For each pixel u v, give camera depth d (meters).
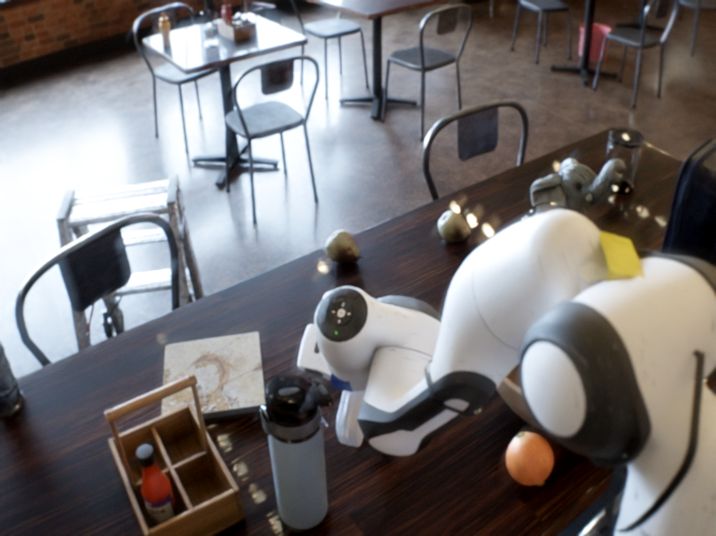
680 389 0.461
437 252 1.605
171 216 2.153
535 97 4.953
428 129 4.483
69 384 1.266
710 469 0.427
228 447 1.138
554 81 5.247
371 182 3.889
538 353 0.473
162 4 6.474
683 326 0.467
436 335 0.839
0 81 5.805
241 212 3.656
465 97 4.955
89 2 6.017
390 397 0.798
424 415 0.724
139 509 0.948
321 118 4.682
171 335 1.383
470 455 1.110
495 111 2.228
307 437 0.881
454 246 1.624
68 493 1.052
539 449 1.014
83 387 1.259
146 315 2.948
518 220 1.715
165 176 4.047
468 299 0.629
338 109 4.809
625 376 0.436
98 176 4.095
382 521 1.011
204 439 1.034
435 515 1.016
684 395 0.462
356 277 1.533
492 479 1.066
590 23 5.127
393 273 1.541
